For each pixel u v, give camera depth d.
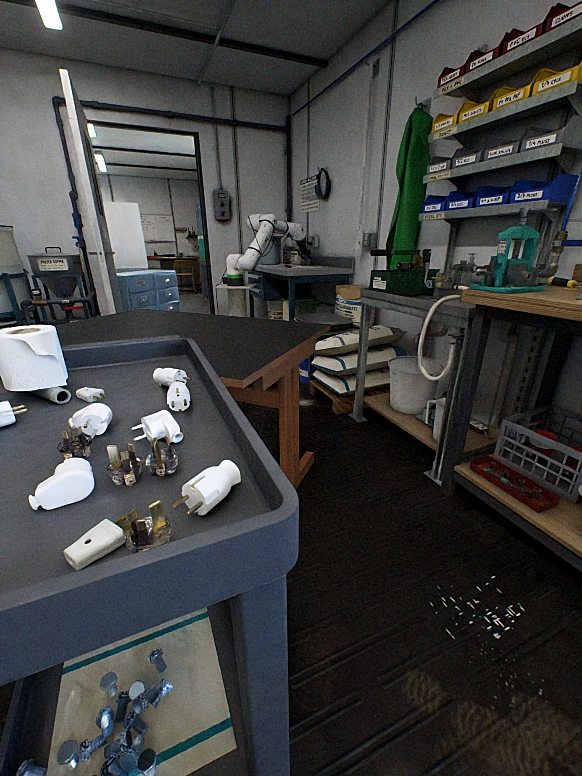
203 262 5.856
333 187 3.052
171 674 0.760
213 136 3.368
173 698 0.720
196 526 0.339
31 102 2.795
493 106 1.494
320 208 3.309
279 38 2.527
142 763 0.599
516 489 1.310
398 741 0.792
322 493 1.584
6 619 0.219
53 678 0.755
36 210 3.037
